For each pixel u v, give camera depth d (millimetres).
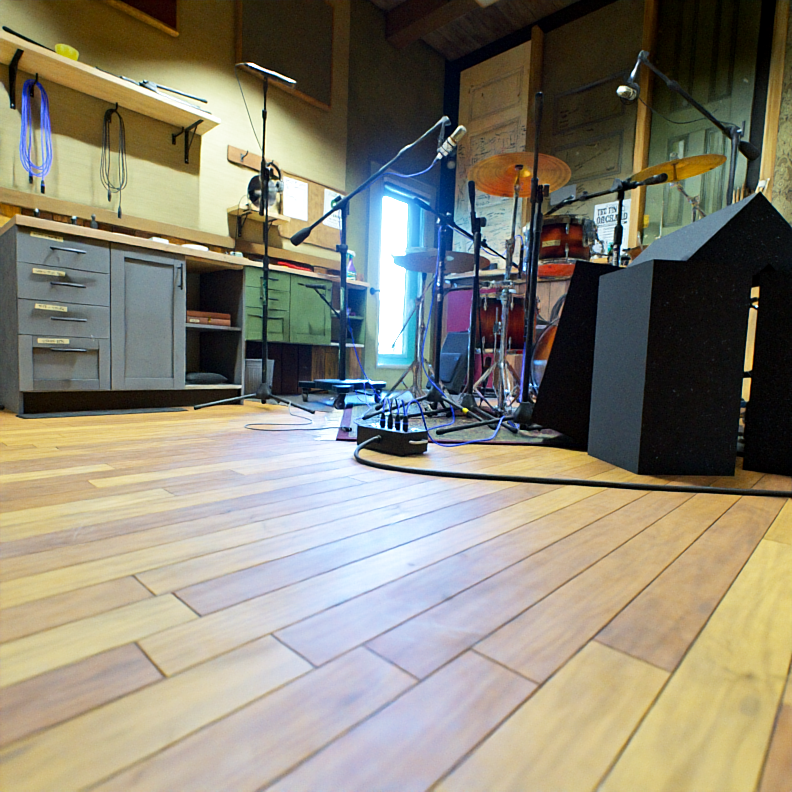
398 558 764
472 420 2538
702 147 3478
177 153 3161
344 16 4012
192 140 3222
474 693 459
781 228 1528
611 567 760
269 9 3476
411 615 595
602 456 1629
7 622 547
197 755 376
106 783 349
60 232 2246
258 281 3356
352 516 958
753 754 398
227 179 3413
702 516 1044
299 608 601
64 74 2593
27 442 1575
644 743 405
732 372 1435
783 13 3100
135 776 356
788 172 3045
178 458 1421
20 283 2153
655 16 3612
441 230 2379
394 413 2710
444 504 1062
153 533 830
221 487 1131
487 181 2507
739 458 1766
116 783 349
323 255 4052
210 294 3209
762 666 518
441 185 5125
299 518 935
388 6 4241
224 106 3357
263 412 2636
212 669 479
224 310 3090
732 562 798
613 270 1707
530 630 571
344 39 4030
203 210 3311
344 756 380
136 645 515
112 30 2848
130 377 2512
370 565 734
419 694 454
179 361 2676
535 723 423
